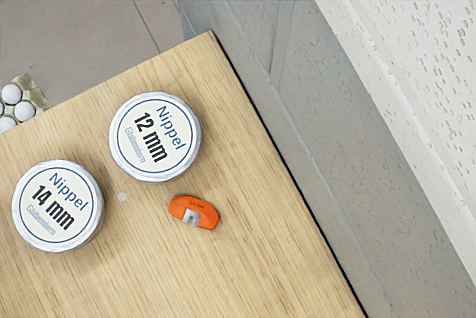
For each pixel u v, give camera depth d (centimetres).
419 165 33.8
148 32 163.2
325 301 65.5
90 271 65.9
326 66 40.7
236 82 69.3
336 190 53.6
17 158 67.8
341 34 35.5
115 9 164.3
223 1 59.6
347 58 36.4
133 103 65.8
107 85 69.2
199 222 66.1
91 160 67.8
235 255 66.2
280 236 66.6
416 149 33.2
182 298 65.5
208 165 67.8
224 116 68.7
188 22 85.7
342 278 65.9
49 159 67.8
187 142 65.1
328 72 40.9
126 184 67.4
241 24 57.3
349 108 40.4
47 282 65.7
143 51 162.4
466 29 23.2
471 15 22.4
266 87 59.8
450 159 29.8
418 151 33.1
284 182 67.5
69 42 162.7
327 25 36.9
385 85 33.1
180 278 65.8
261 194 67.3
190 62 69.7
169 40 162.9
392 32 29.2
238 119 68.6
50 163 64.7
